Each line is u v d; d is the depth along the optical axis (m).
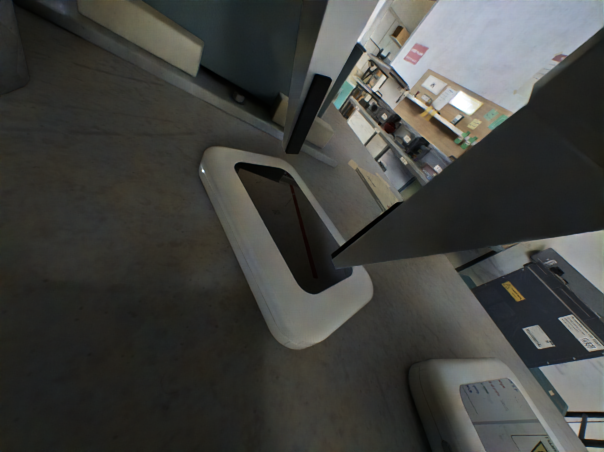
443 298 0.172
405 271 0.163
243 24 0.143
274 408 0.059
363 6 0.054
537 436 0.100
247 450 0.051
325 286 0.082
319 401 0.067
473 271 1.672
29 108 0.073
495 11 1.956
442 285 0.188
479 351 0.150
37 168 0.063
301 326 0.065
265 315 0.071
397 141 1.796
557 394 1.139
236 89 0.178
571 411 1.088
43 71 0.086
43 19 0.106
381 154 1.861
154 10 0.125
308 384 0.069
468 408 0.085
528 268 1.155
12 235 0.051
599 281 1.193
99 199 0.068
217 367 0.058
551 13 1.621
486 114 1.777
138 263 0.063
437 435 0.078
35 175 0.062
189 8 0.132
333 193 0.177
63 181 0.065
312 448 0.059
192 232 0.079
